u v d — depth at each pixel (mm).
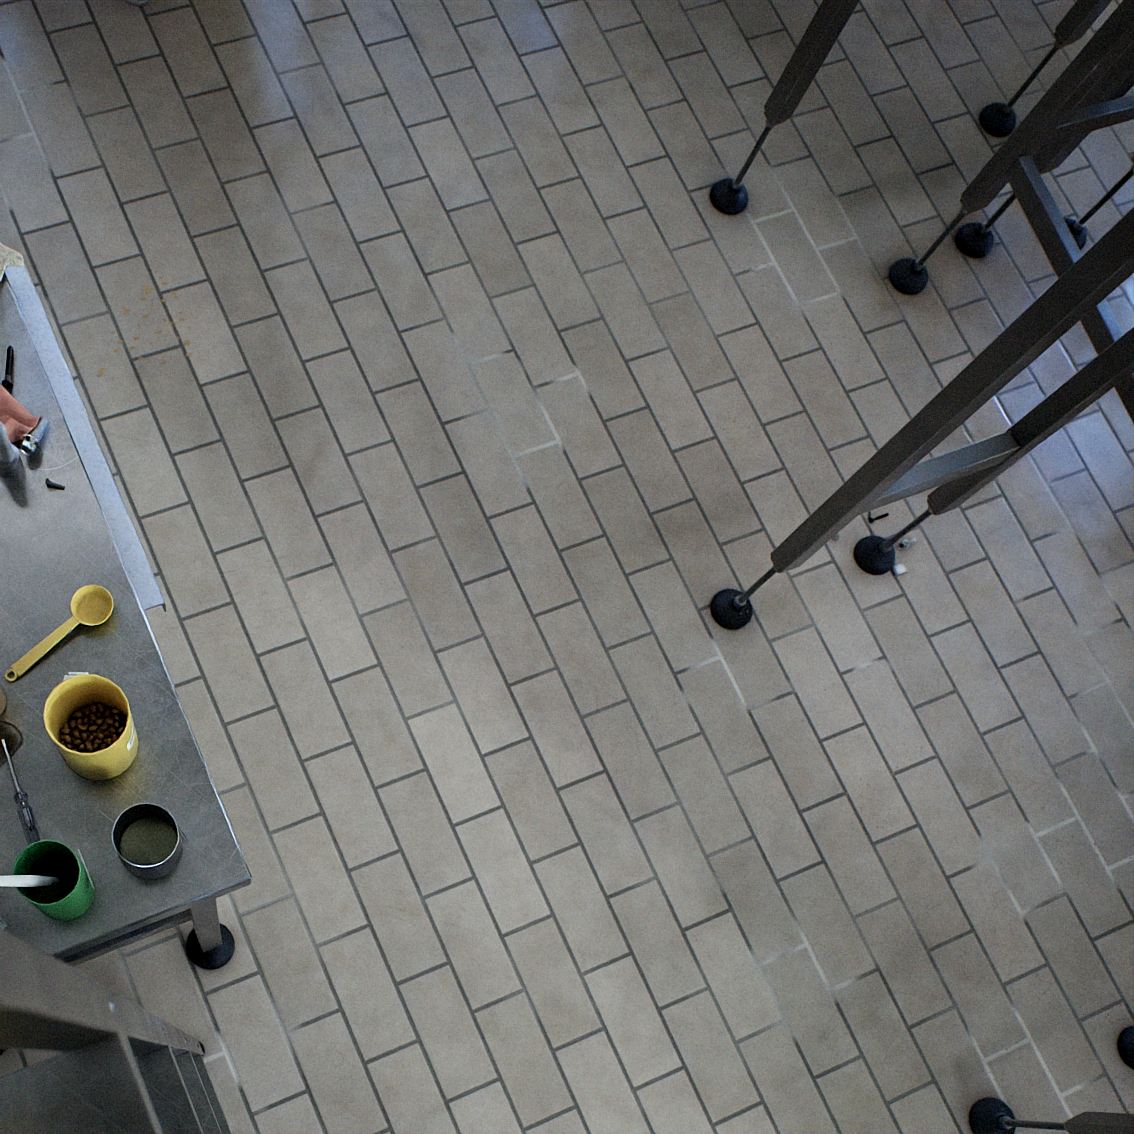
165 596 1986
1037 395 2281
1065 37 2209
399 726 1978
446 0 2347
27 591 1012
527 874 1942
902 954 1982
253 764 1934
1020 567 2186
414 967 1885
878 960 1975
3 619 1004
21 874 885
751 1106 1893
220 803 986
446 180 2246
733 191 2275
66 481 1041
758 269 2278
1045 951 2012
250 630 1989
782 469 2179
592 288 2225
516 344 2178
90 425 1103
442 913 1911
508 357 2170
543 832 1962
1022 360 1318
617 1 2394
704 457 2166
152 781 984
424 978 1883
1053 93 1871
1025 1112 1941
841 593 2131
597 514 2114
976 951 1998
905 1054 1942
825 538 1771
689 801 2004
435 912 1910
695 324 2232
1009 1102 1942
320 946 1876
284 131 2231
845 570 2143
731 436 2183
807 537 1783
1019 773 2086
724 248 2281
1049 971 2004
